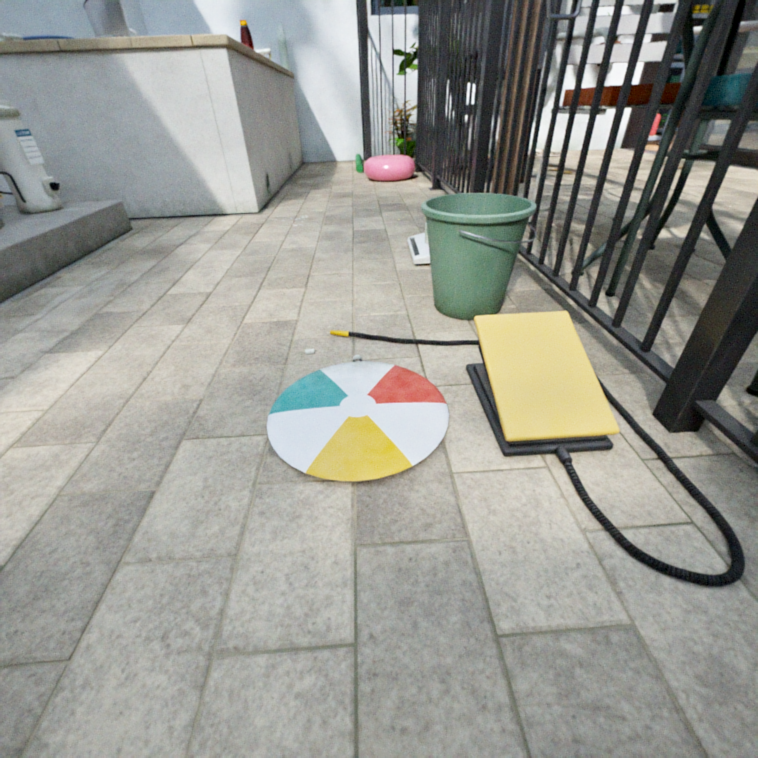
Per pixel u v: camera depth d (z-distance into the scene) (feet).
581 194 7.565
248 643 1.371
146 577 1.577
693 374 1.966
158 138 6.438
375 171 9.385
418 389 2.448
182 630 1.411
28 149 5.172
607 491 1.848
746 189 7.437
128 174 6.710
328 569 1.581
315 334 3.230
